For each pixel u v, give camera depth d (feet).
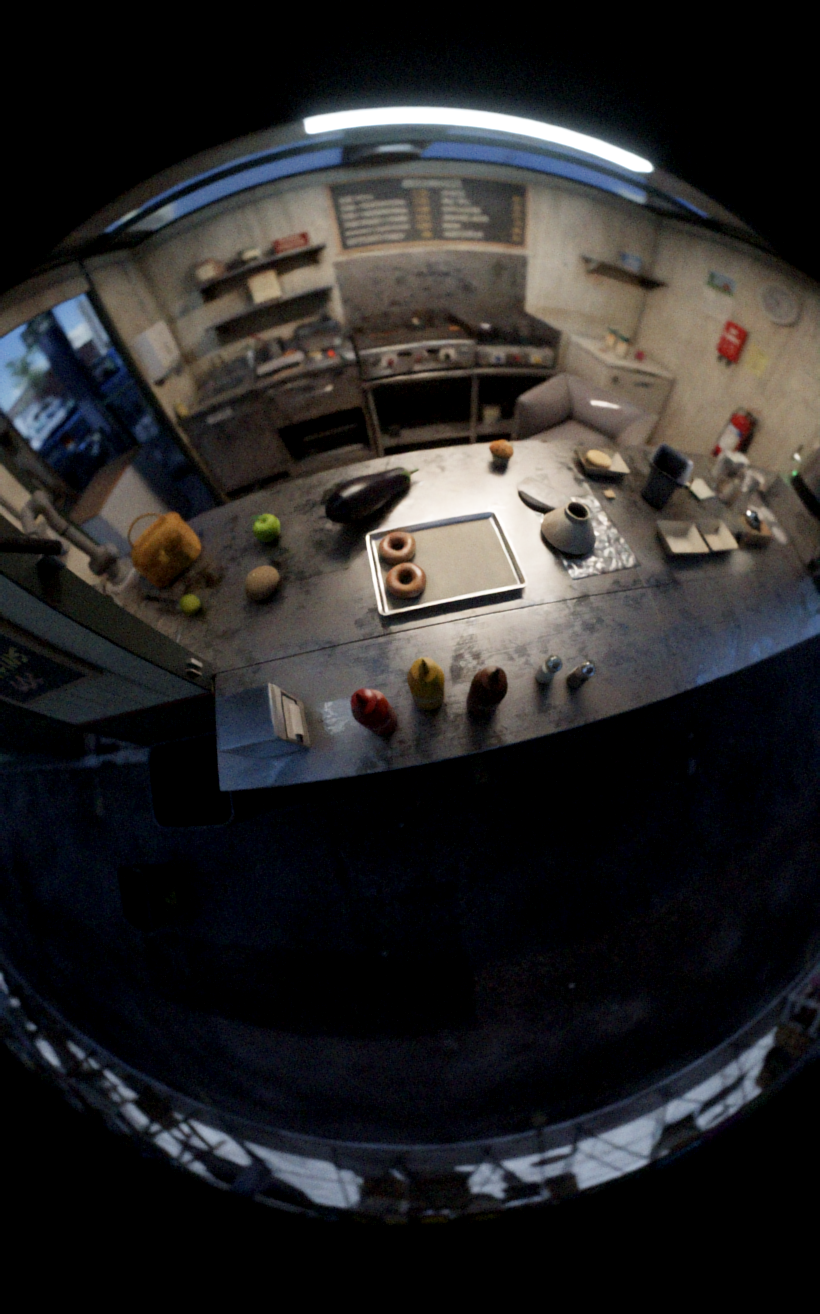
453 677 2.223
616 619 2.269
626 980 3.278
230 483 6.404
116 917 4.030
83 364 3.305
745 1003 2.058
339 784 4.933
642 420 4.271
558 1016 3.207
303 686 2.283
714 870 3.726
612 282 3.340
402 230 2.574
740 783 4.178
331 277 3.519
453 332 4.563
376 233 2.590
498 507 2.689
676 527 2.456
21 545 0.604
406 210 2.064
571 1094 2.179
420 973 3.801
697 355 3.435
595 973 3.455
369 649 2.334
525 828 4.500
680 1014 2.597
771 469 3.264
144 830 4.762
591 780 4.630
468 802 4.710
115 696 2.008
